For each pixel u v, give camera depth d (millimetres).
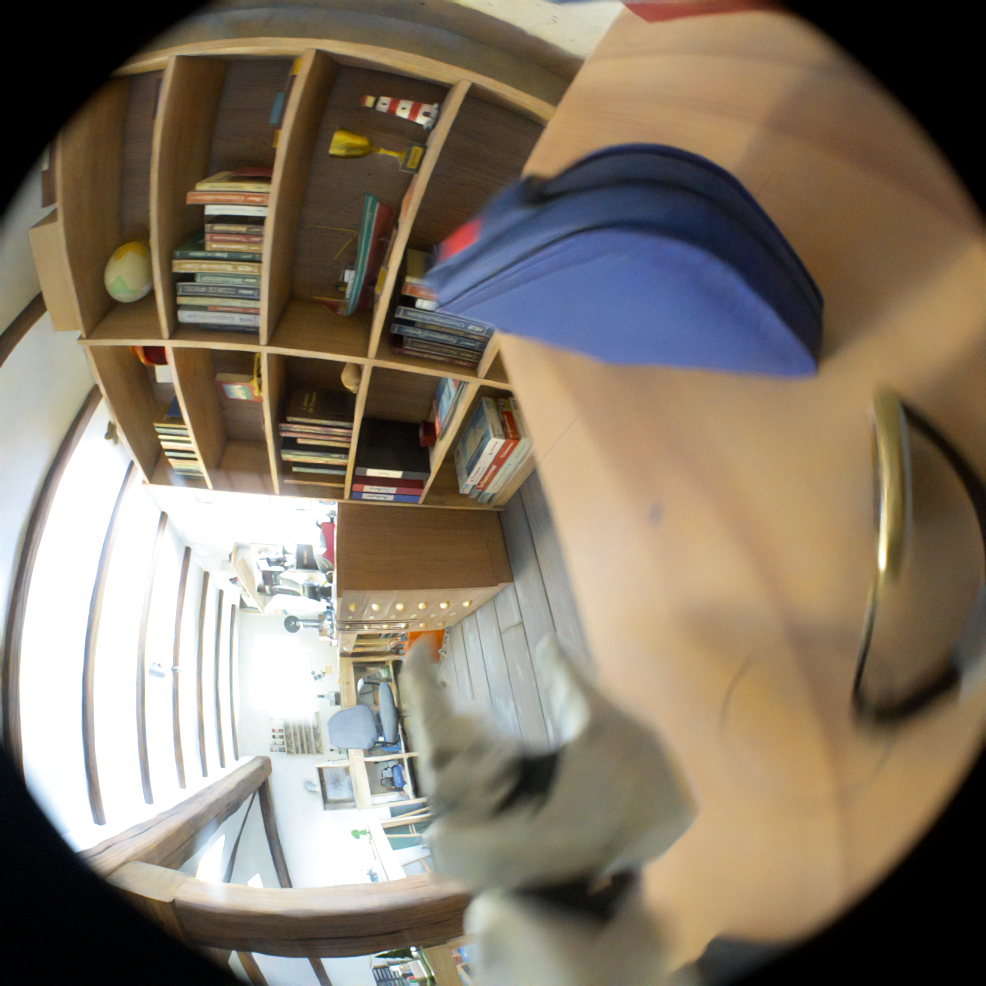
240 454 1411
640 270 52
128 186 424
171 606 1821
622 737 76
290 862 2164
